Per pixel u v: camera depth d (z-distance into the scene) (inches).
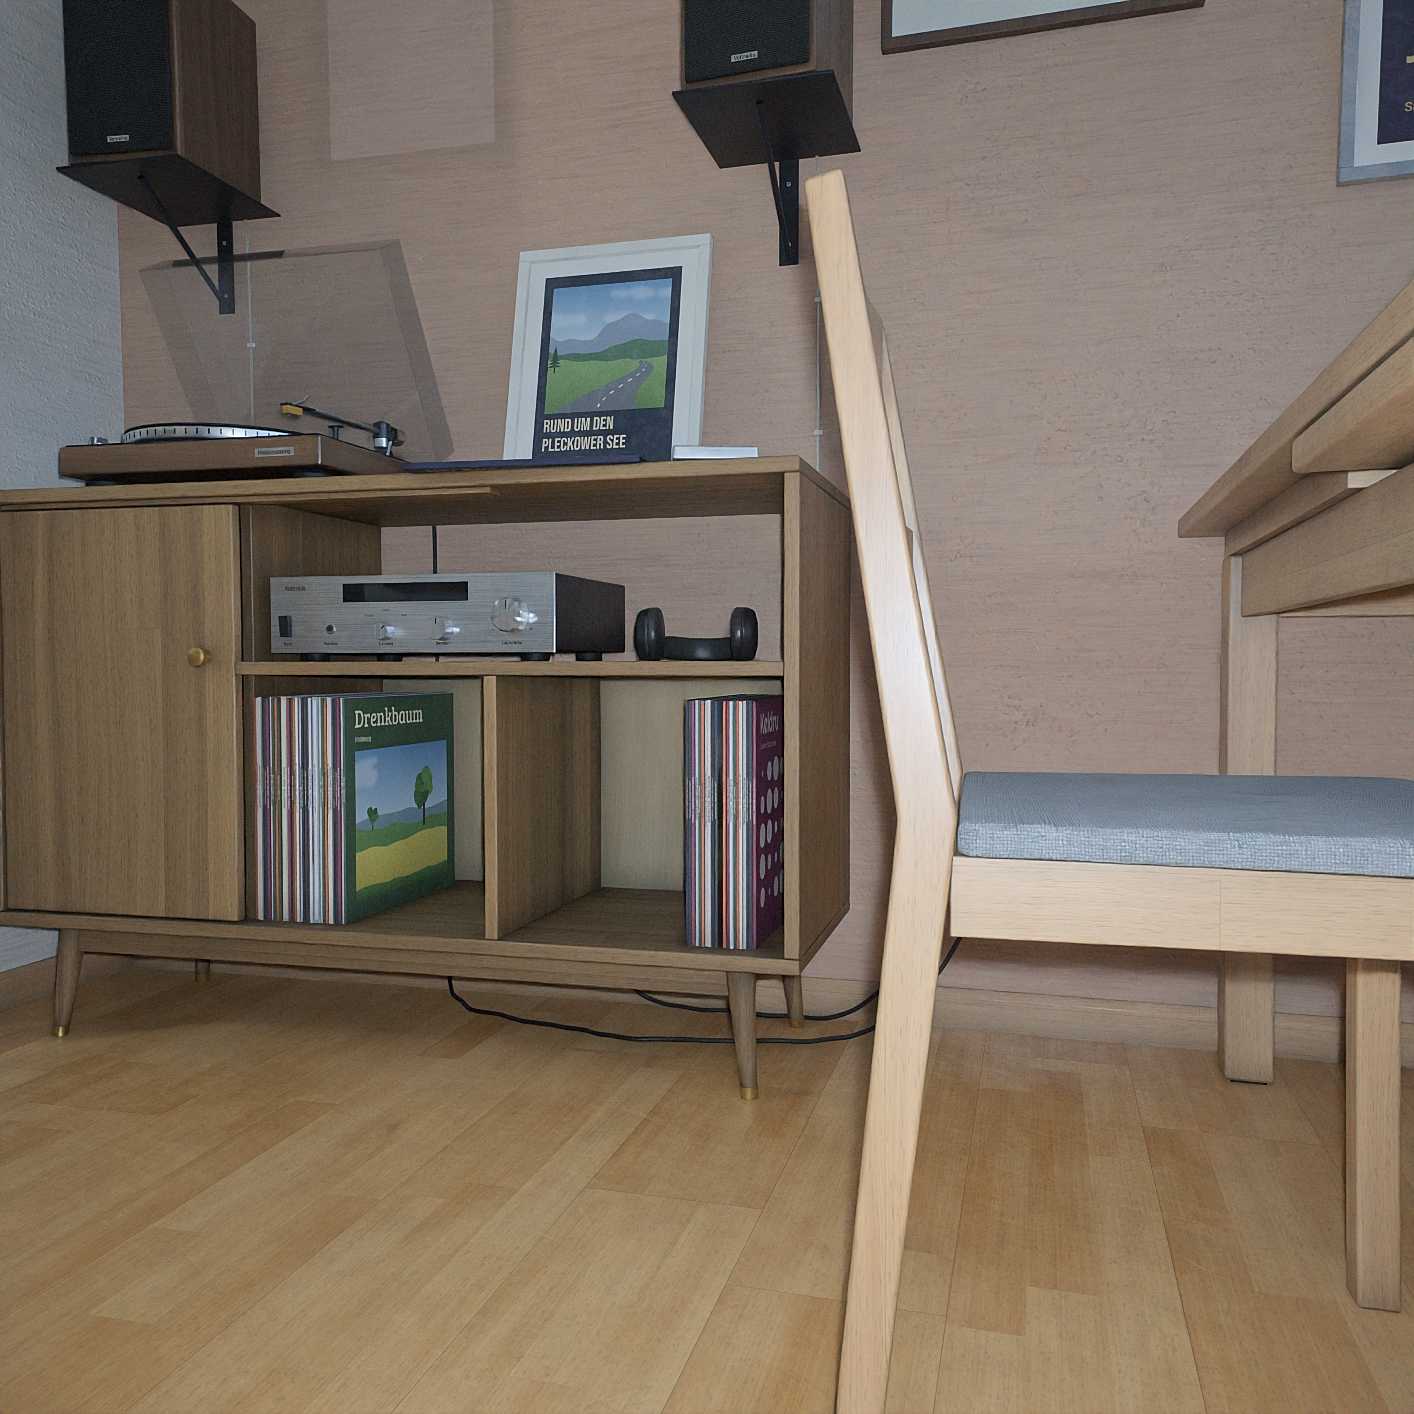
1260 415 65.85
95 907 67.91
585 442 73.13
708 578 74.45
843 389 30.10
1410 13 63.15
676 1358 37.65
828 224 30.05
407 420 79.61
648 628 62.56
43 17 79.17
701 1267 43.17
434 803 74.34
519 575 62.50
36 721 68.56
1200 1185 50.08
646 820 74.85
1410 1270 43.48
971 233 69.59
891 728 30.12
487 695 61.02
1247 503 51.89
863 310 29.96
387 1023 72.20
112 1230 46.47
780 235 72.40
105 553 66.96
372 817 67.49
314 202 80.88
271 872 66.39
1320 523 43.97
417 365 79.28
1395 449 32.48
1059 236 68.32
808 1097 59.75
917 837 30.07
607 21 75.02
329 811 65.25
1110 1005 68.57
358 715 66.03
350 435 80.77
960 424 70.08
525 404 74.72
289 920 66.06
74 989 70.68
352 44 79.72
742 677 72.90
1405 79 63.28
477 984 79.07
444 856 75.64
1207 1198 48.90
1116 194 67.45
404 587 64.25
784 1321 39.70
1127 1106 58.76
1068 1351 38.13
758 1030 70.53
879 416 29.93
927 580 42.66
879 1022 30.45
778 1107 58.41
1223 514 55.69
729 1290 41.61
